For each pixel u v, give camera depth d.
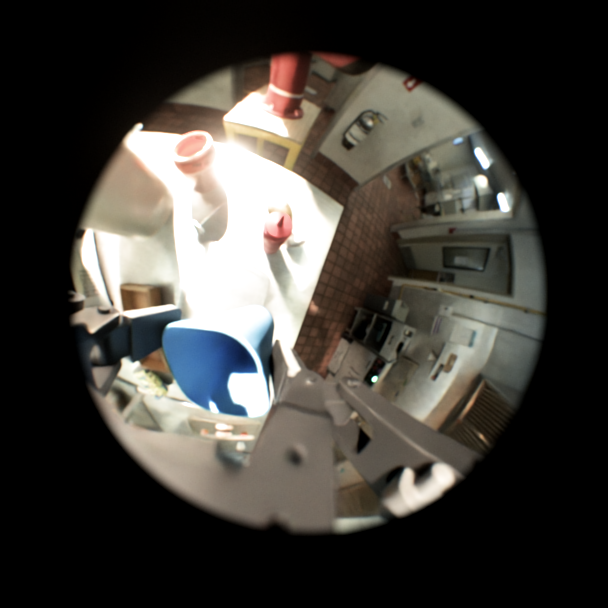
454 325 0.877
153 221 0.119
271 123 0.160
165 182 0.095
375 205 1.630
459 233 0.872
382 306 1.555
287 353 0.054
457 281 1.833
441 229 1.087
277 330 0.384
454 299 0.947
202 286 0.255
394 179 1.809
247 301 0.323
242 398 0.053
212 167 0.135
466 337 0.684
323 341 1.684
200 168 0.114
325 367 1.857
